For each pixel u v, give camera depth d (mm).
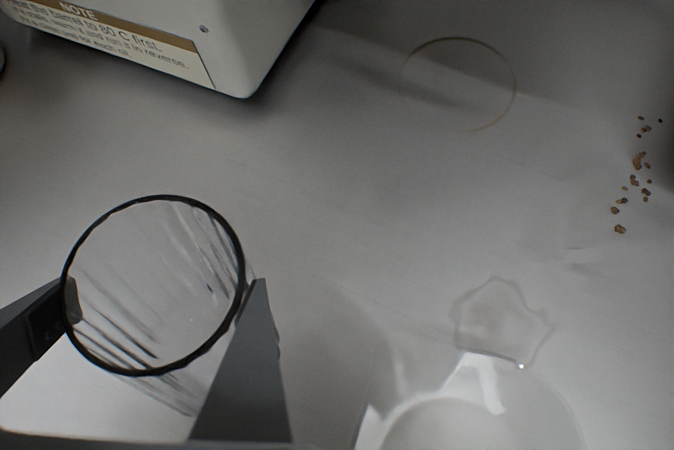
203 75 379
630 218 346
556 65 394
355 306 347
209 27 326
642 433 298
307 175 385
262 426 118
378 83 406
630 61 389
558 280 338
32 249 390
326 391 330
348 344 339
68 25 406
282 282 359
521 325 331
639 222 344
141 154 408
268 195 383
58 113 433
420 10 427
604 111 376
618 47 394
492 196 363
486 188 366
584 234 346
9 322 167
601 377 313
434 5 427
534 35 406
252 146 399
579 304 331
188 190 392
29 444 87
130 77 437
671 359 311
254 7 346
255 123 406
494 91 392
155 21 345
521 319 332
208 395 130
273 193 383
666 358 312
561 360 320
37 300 184
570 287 335
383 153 384
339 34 427
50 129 428
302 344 343
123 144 413
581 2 413
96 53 452
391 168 379
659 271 331
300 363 338
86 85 440
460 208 363
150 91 429
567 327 327
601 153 365
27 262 387
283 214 376
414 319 340
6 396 351
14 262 388
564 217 352
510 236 352
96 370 351
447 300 342
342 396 328
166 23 342
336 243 364
